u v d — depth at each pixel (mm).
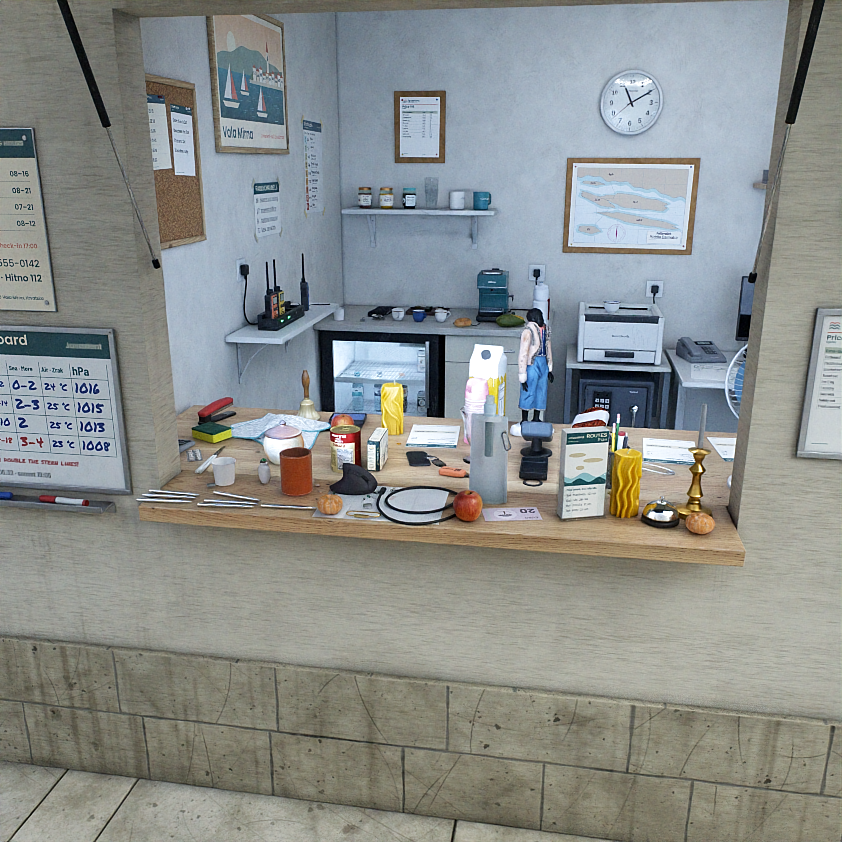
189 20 2665
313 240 4082
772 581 1902
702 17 3977
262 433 2433
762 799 2049
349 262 4619
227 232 3049
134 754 2348
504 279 4132
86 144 1870
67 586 2242
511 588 2019
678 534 1839
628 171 4227
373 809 2265
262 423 2585
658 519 1865
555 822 2174
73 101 1846
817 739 1976
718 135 4116
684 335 4429
